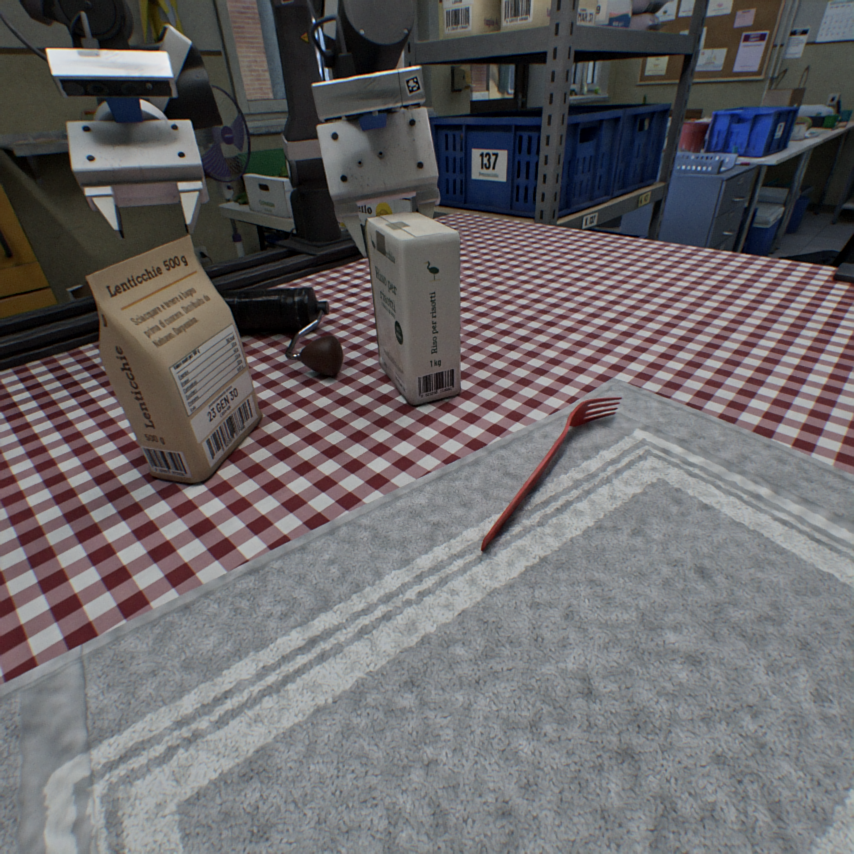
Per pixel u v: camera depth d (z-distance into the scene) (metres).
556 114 1.008
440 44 1.121
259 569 0.313
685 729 0.226
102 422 0.475
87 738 0.234
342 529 0.339
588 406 0.417
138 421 0.364
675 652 0.256
